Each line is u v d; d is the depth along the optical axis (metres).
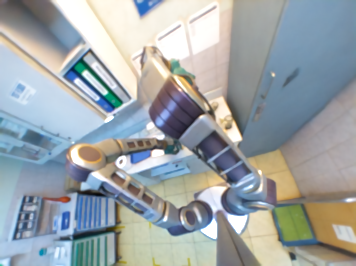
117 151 0.422
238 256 0.098
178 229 0.474
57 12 0.467
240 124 1.004
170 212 0.452
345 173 0.775
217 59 0.802
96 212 1.784
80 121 0.797
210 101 1.138
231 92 0.981
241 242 0.141
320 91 0.619
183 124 0.220
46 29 0.499
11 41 0.389
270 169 1.519
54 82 0.535
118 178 0.375
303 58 0.442
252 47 0.515
